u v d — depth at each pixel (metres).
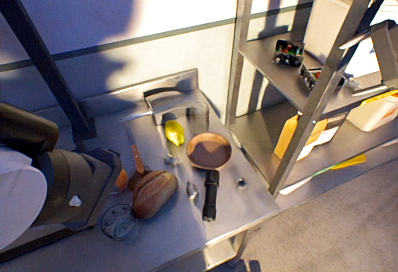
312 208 1.439
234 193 0.675
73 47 0.701
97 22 0.680
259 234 1.340
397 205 1.449
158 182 0.612
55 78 0.649
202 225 0.615
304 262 1.243
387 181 1.558
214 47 0.907
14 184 0.158
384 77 0.403
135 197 0.607
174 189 0.632
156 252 0.572
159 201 0.596
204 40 0.867
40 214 0.217
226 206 0.649
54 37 0.663
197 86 0.984
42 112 0.783
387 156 1.547
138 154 0.756
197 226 0.614
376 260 1.249
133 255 0.568
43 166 0.219
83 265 0.555
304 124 0.680
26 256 0.569
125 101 0.889
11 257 0.561
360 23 0.449
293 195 1.370
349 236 1.329
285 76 0.780
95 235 0.600
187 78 0.933
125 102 0.892
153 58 0.834
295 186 1.332
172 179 0.638
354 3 0.446
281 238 1.325
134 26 0.731
